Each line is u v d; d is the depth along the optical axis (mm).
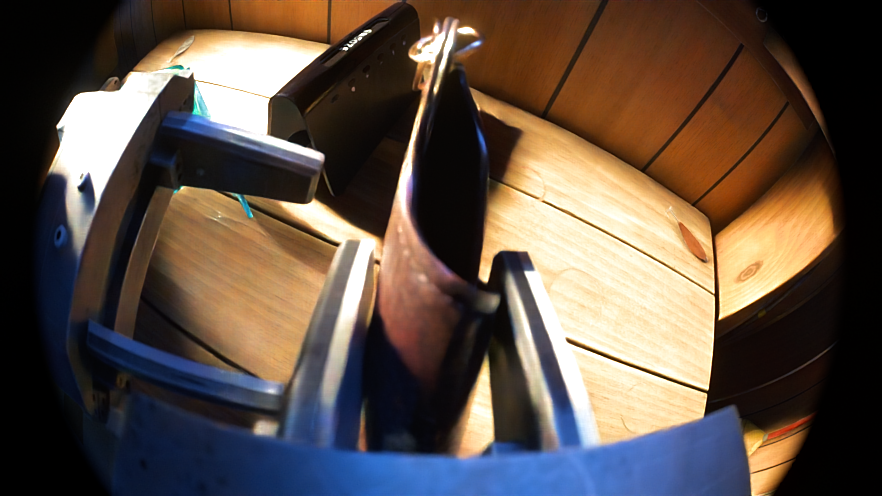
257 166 102
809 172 202
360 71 267
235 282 267
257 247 284
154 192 95
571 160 394
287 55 395
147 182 94
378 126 333
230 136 94
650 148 386
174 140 86
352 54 252
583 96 371
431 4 332
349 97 269
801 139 209
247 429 221
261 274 275
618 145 407
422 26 363
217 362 237
